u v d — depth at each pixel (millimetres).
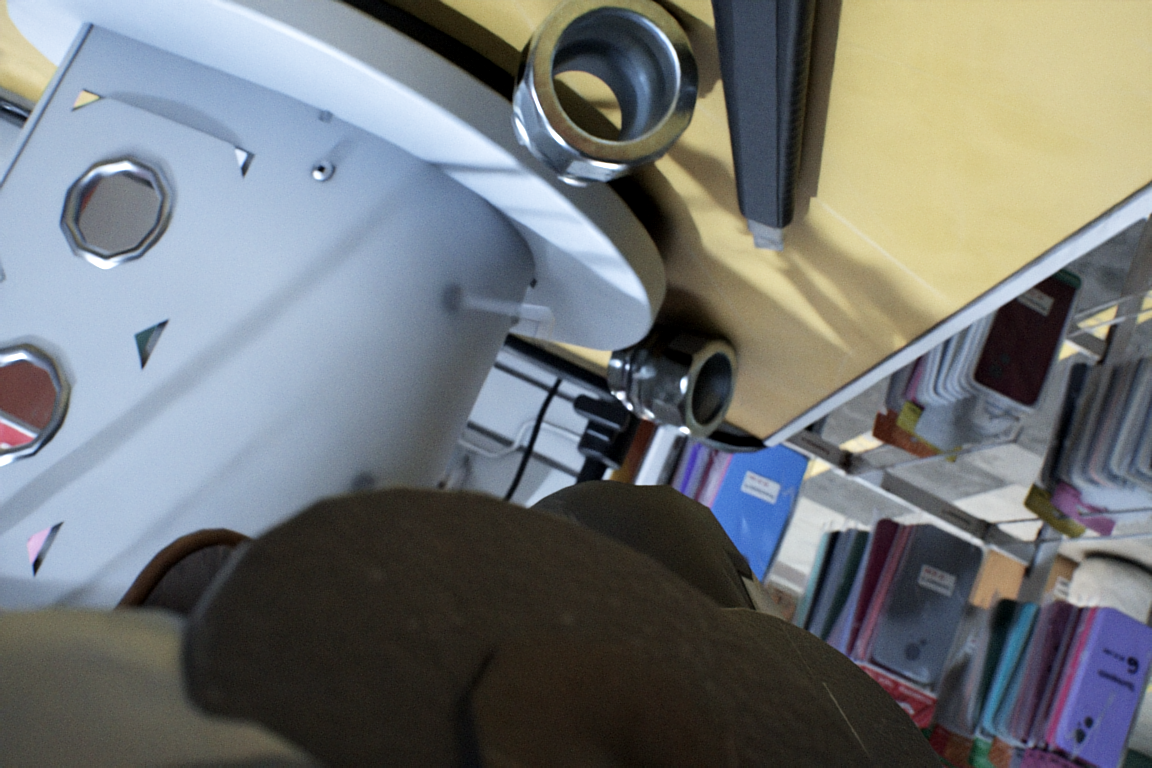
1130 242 2484
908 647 1422
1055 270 315
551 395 800
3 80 586
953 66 255
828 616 1573
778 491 1403
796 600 8592
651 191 381
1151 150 253
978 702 1609
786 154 293
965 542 1449
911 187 309
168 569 283
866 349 427
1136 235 2447
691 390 467
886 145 296
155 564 281
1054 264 312
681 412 467
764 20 244
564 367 600
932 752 104
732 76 269
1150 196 266
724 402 491
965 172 292
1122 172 264
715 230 388
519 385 1950
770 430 579
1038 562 1899
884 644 1417
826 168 319
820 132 303
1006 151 276
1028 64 244
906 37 253
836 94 284
